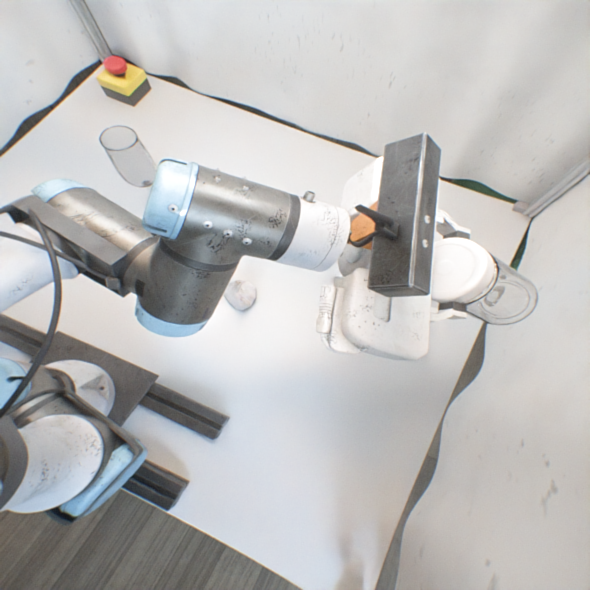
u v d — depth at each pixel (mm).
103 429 447
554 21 553
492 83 647
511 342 644
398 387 702
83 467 405
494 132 732
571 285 538
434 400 695
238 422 677
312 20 676
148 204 275
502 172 811
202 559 1275
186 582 1257
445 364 719
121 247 337
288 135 907
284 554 611
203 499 635
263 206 294
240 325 739
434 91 708
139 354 717
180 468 651
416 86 705
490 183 852
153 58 924
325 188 856
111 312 746
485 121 710
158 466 643
